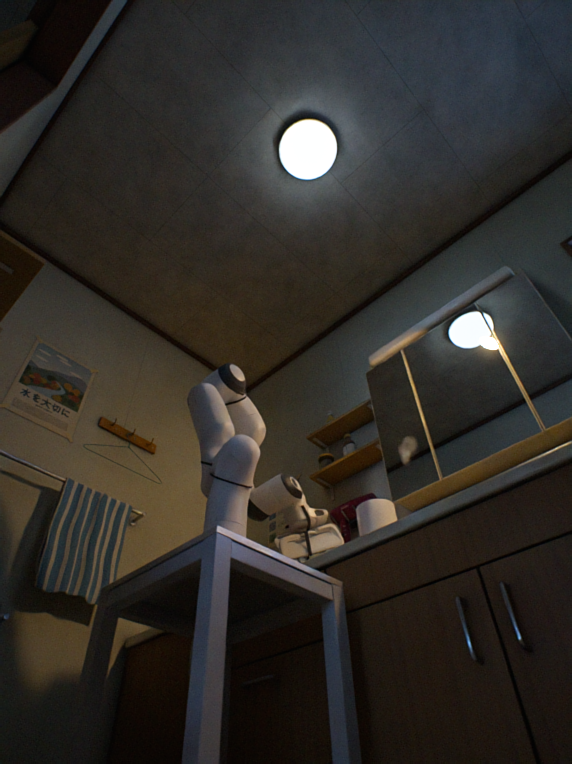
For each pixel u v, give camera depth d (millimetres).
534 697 791
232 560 931
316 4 1755
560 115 2024
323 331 2829
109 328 2526
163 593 1130
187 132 2060
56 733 1421
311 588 1045
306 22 1793
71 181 2198
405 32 1817
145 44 1835
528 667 820
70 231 2369
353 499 1895
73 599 1666
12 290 1453
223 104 1986
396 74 1916
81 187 2218
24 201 2259
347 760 868
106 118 2016
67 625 1606
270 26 1800
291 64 1888
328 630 1045
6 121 1285
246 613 1223
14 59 1459
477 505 1045
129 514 1910
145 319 2752
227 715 1160
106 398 2260
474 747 814
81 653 1591
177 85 1934
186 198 2263
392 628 1036
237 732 1181
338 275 2567
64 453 1945
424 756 862
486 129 2063
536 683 800
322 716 1044
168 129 2050
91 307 2510
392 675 982
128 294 2632
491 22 1795
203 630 808
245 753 1133
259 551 988
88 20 1457
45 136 2038
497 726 807
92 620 1675
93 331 2428
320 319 2768
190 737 705
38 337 2151
